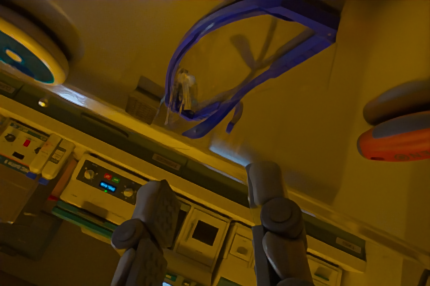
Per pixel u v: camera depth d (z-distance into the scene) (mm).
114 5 177
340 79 158
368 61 140
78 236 1426
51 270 1353
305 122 207
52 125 988
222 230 1043
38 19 225
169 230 109
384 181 236
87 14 195
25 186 971
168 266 934
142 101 257
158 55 205
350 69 149
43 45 227
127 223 102
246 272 1007
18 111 981
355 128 190
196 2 150
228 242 1037
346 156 226
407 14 114
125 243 95
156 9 166
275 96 194
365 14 120
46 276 1341
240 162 326
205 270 986
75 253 1398
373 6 116
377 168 223
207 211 1058
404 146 149
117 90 284
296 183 316
